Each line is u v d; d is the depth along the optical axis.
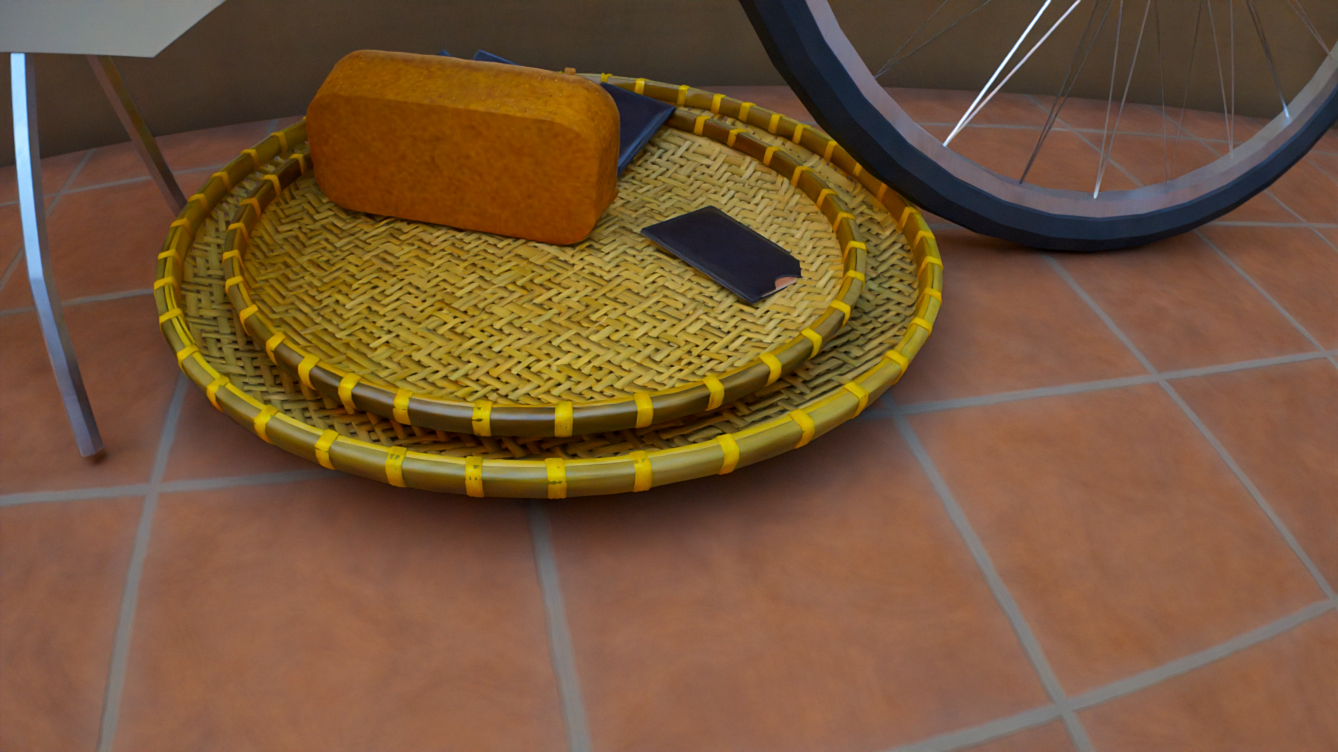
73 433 0.420
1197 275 0.661
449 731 0.335
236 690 0.337
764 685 0.362
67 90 0.716
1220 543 0.429
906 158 0.573
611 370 0.507
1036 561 0.419
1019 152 0.819
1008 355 0.553
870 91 0.546
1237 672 0.362
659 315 0.552
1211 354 0.572
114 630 0.351
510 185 0.577
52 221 0.643
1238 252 0.704
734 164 0.702
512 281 0.570
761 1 0.490
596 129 0.551
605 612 0.388
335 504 0.426
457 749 0.329
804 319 0.545
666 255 0.609
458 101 0.543
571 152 0.551
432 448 0.442
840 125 0.550
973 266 0.637
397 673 0.354
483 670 0.360
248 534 0.405
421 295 0.550
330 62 0.783
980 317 0.585
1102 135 0.889
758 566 0.413
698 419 0.481
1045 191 0.633
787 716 0.350
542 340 0.523
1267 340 0.593
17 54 0.364
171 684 0.334
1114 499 0.455
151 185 0.692
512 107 0.541
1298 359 0.576
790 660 0.372
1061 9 0.904
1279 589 0.402
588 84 0.559
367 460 0.380
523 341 0.521
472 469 0.380
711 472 0.408
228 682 0.340
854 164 0.671
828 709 0.353
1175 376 0.547
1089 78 0.967
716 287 0.583
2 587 0.358
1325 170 0.930
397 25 0.778
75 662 0.334
